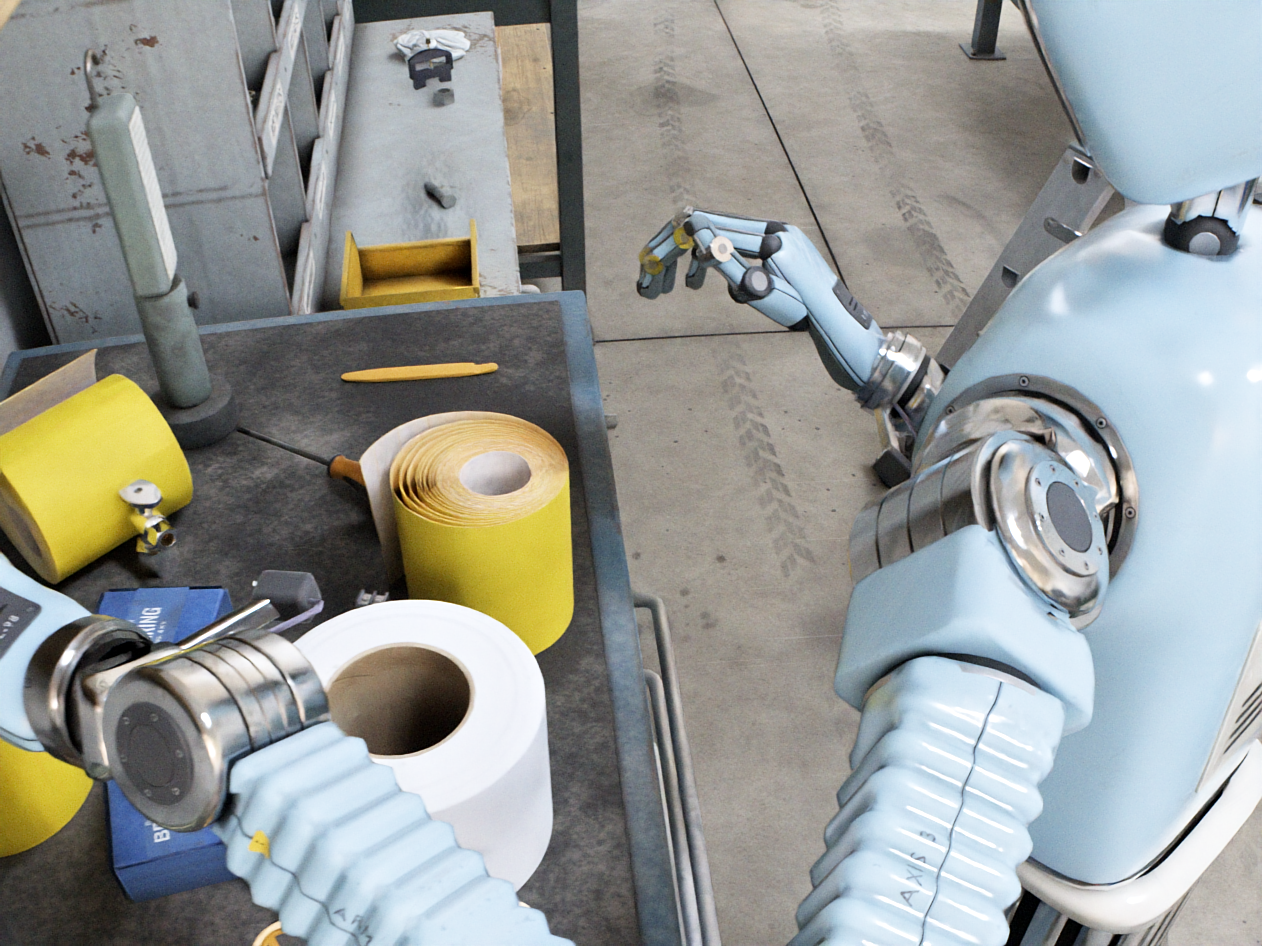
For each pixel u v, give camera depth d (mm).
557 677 828
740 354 2707
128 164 812
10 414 893
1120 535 588
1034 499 533
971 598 514
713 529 2381
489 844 683
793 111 3416
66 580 919
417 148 1707
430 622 714
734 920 1890
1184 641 618
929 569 541
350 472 926
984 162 3198
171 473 888
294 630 870
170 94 1063
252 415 1019
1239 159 470
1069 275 582
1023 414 575
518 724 667
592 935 716
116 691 485
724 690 2148
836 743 2068
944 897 482
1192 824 853
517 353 1043
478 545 755
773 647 2198
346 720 724
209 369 1064
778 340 2731
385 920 457
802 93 3488
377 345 1065
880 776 502
